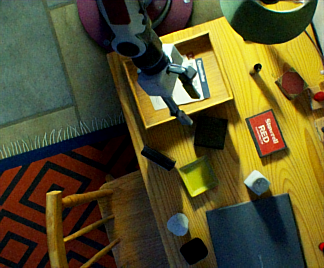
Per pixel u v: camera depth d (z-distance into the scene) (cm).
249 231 131.3
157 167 134.8
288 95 130.8
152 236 163.5
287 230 131.0
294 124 133.8
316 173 133.4
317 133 133.6
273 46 134.4
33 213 209.6
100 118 210.1
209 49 134.4
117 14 86.4
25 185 209.9
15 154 210.9
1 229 209.9
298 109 133.9
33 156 210.1
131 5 85.9
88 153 209.4
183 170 134.0
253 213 131.4
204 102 134.1
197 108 134.2
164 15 201.6
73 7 211.3
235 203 134.0
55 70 211.0
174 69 101.6
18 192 210.0
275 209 131.2
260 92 134.3
